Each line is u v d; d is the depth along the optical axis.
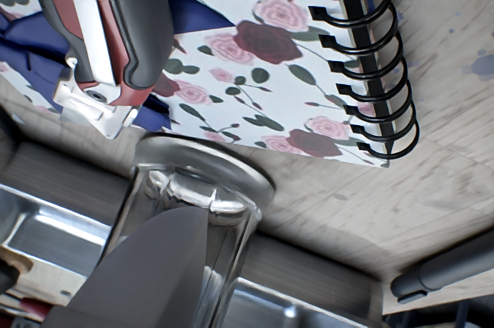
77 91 0.261
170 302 0.104
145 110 0.281
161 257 0.110
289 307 0.609
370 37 0.220
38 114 0.384
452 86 0.234
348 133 0.255
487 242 0.316
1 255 0.686
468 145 0.265
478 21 0.201
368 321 0.429
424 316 3.999
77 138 0.399
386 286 0.465
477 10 0.197
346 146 0.265
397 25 0.204
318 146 0.273
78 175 0.423
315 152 0.278
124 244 0.114
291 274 0.434
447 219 0.334
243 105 0.262
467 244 0.337
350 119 0.245
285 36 0.212
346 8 0.195
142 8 0.187
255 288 0.586
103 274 0.108
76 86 0.256
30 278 0.844
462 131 0.257
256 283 0.420
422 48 0.220
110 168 0.428
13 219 0.581
